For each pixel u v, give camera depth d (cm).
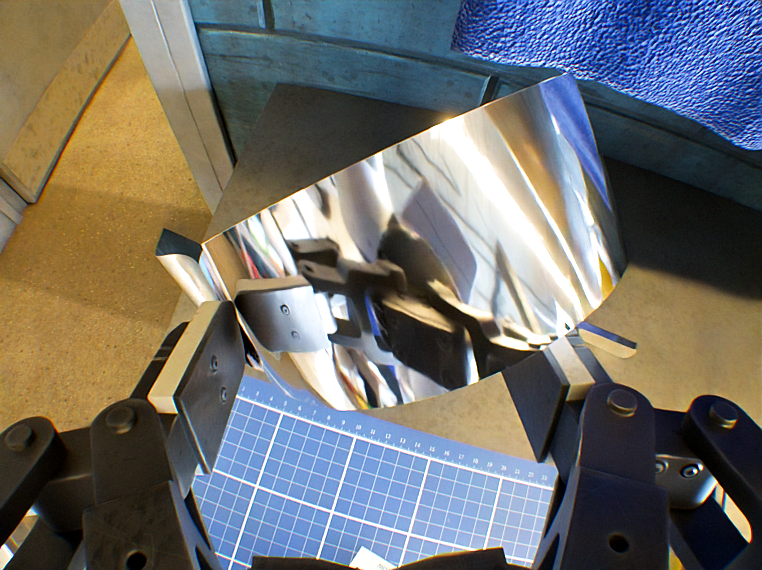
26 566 5.4
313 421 27.0
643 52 18.1
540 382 8.3
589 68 20.2
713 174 37.2
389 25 31.8
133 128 144.5
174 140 143.3
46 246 122.7
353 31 32.9
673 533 6.3
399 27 31.8
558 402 7.5
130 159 138.7
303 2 30.9
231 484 24.9
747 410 29.8
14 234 123.2
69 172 134.8
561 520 5.1
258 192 33.8
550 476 26.7
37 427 5.9
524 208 7.2
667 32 16.8
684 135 34.7
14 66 104.7
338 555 23.8
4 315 111.9
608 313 32.2
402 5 29.9
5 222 119.4
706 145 34.7
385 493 25.6
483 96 37.1
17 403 102.1
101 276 120.6
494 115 6.8
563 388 7.3
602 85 32.3
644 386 30.0
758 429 5.7
